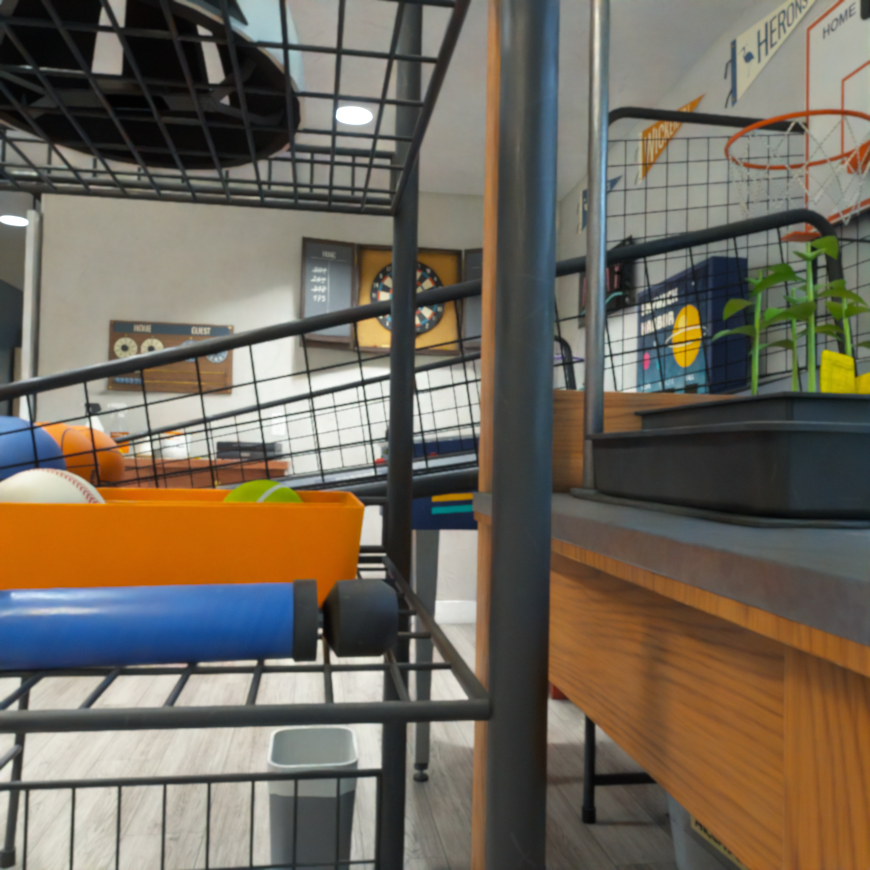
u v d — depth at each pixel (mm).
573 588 446
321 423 4139
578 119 3317
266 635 315
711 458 405
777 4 2318
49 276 3958
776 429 352
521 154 272
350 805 1555
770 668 254
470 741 2452
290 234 4140
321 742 1742
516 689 266
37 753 2281
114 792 2031
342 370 4163
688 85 2870
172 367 4018
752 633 265
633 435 489
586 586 425
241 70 437
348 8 2531
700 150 2767
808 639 213
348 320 845
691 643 307
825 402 391
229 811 1937
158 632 307
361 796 2038
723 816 280
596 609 410
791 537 303
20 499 427
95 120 552
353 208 668
